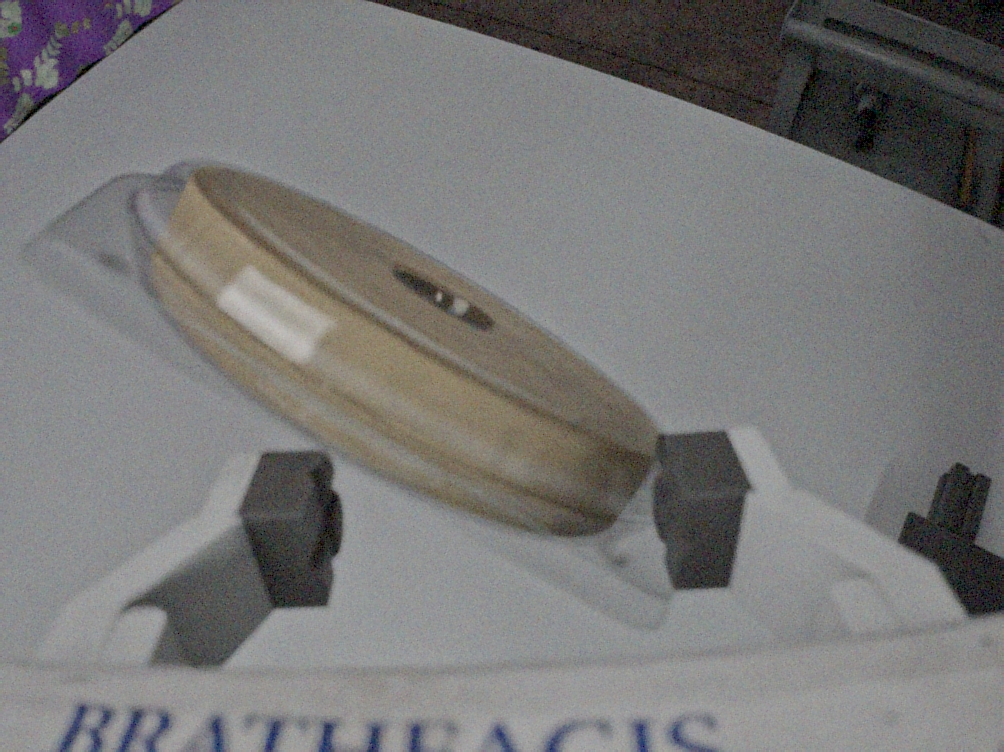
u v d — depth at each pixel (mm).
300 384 104
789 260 630
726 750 51
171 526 533
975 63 816
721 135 717
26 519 541
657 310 609
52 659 70
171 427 578
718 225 655
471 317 166
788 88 1001
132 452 568
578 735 54
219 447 566
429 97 772
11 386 609
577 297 621
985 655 56
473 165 712
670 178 689
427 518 527
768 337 589
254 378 106
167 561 84
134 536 530
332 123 760
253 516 92
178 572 84
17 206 733
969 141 1241
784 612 90
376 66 808
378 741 54
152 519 537
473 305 167
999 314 588
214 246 110
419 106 765
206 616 89
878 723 52
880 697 54
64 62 830
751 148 706
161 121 786
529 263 643
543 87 770
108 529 534
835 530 83
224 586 91
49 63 810
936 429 536
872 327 589
